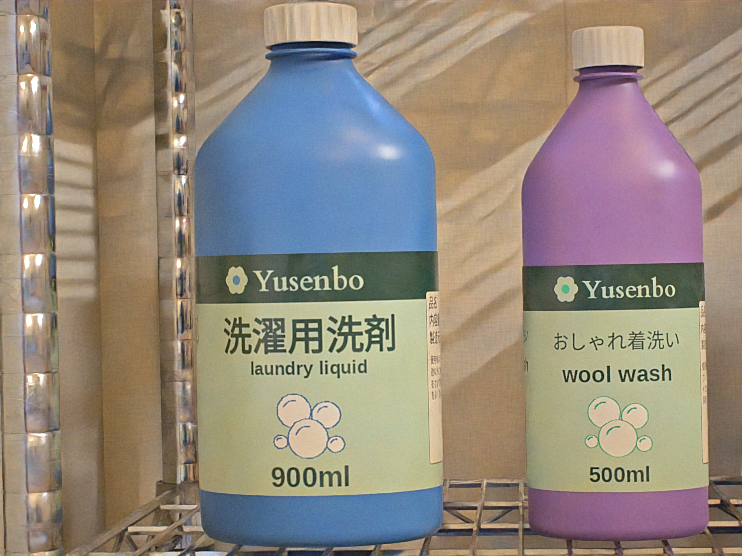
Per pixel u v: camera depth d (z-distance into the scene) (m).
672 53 1.060
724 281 1.059
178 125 1.036
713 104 1.058
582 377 0.782
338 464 0.778
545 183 0.790
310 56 0.804
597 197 0.779
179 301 1.036
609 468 0.779
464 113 1.072
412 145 0.795
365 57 1.077
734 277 1.058
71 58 1.035
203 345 0.804
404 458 0.787
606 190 0.779
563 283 0.785
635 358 0.778
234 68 1.085
